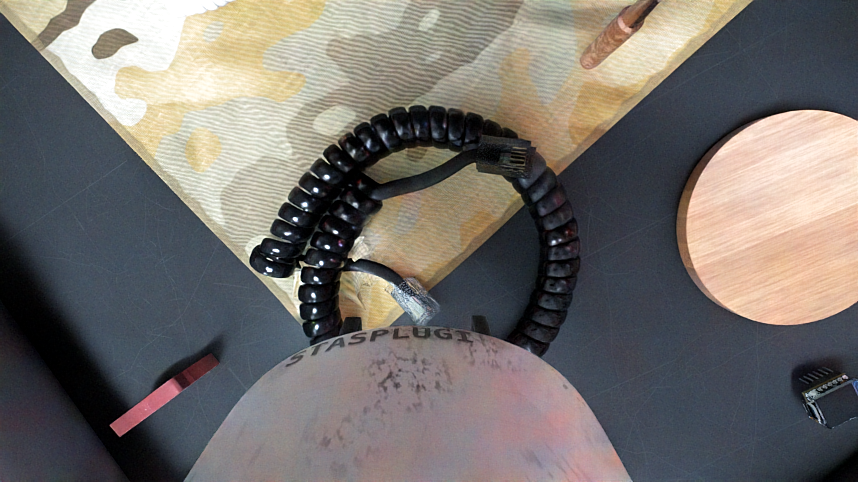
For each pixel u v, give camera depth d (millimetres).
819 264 174
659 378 192
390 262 188
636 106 177
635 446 197
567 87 176
